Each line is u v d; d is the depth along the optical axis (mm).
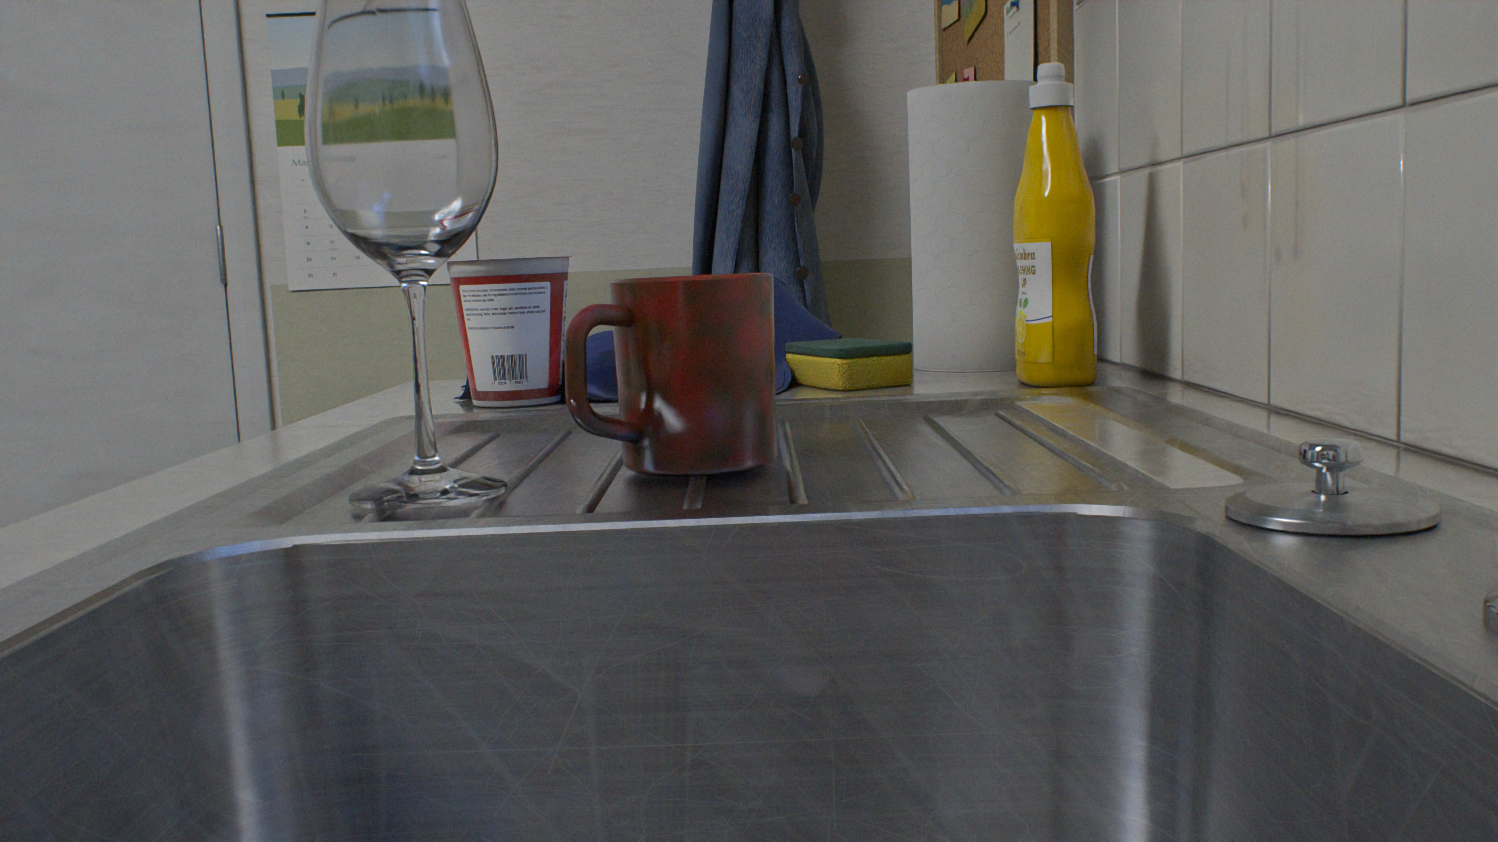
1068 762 496
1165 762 470
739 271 1890
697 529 494
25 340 2095
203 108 2051
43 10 2034
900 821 500
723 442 615
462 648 497
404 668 498
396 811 500
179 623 463
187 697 463
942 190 1057
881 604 495
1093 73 1110
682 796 499
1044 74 916
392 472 687
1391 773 317
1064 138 908
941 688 497
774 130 1897
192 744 463
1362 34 627
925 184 1070
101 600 418
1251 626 407
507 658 497
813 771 499
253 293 2069
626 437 618
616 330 630
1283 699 381
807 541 494
